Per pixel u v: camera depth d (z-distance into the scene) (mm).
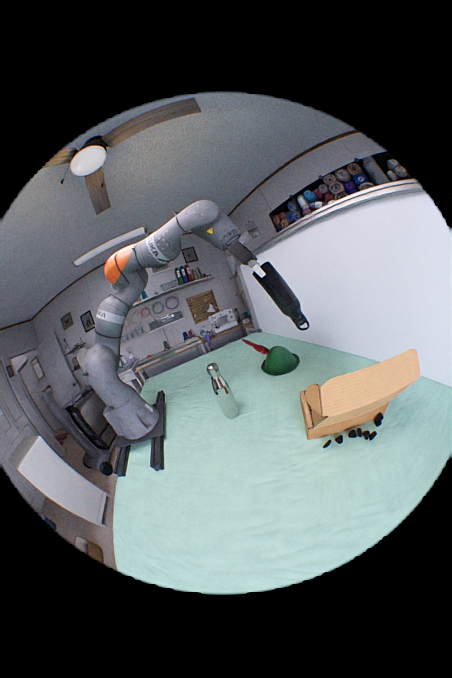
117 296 467
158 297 2249
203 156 452
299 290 813
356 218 262
